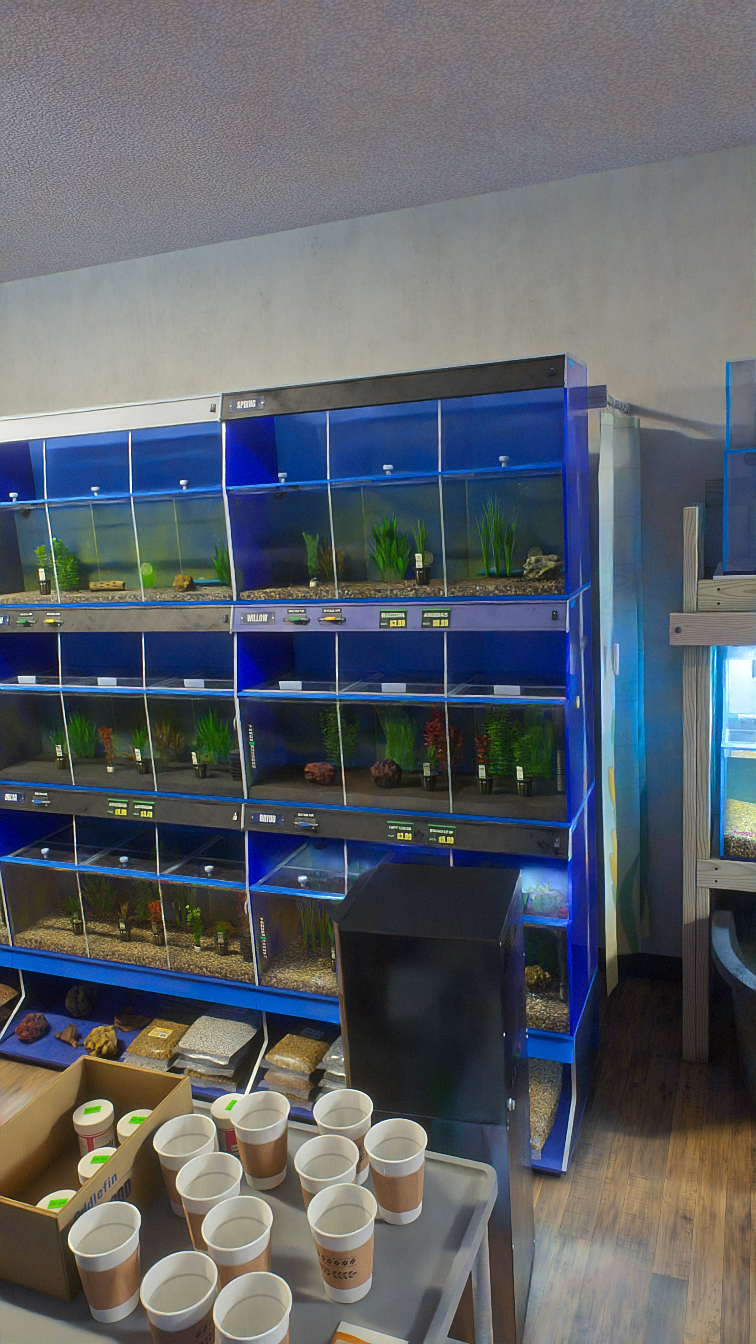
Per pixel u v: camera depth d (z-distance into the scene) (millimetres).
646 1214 2297
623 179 2855
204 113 2254
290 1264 1238
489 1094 1785
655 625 3100
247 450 2707
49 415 2815
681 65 2157
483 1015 1753
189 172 2648
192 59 1976
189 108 2220
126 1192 1302
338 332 3293
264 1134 1345
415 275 3150
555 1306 2058
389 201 3029
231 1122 1427
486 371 2302
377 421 2731
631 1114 2659
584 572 2508
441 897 1905
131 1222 1210
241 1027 2875
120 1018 3158
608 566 2645
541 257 2990
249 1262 1140
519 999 1981
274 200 2944
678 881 3255
